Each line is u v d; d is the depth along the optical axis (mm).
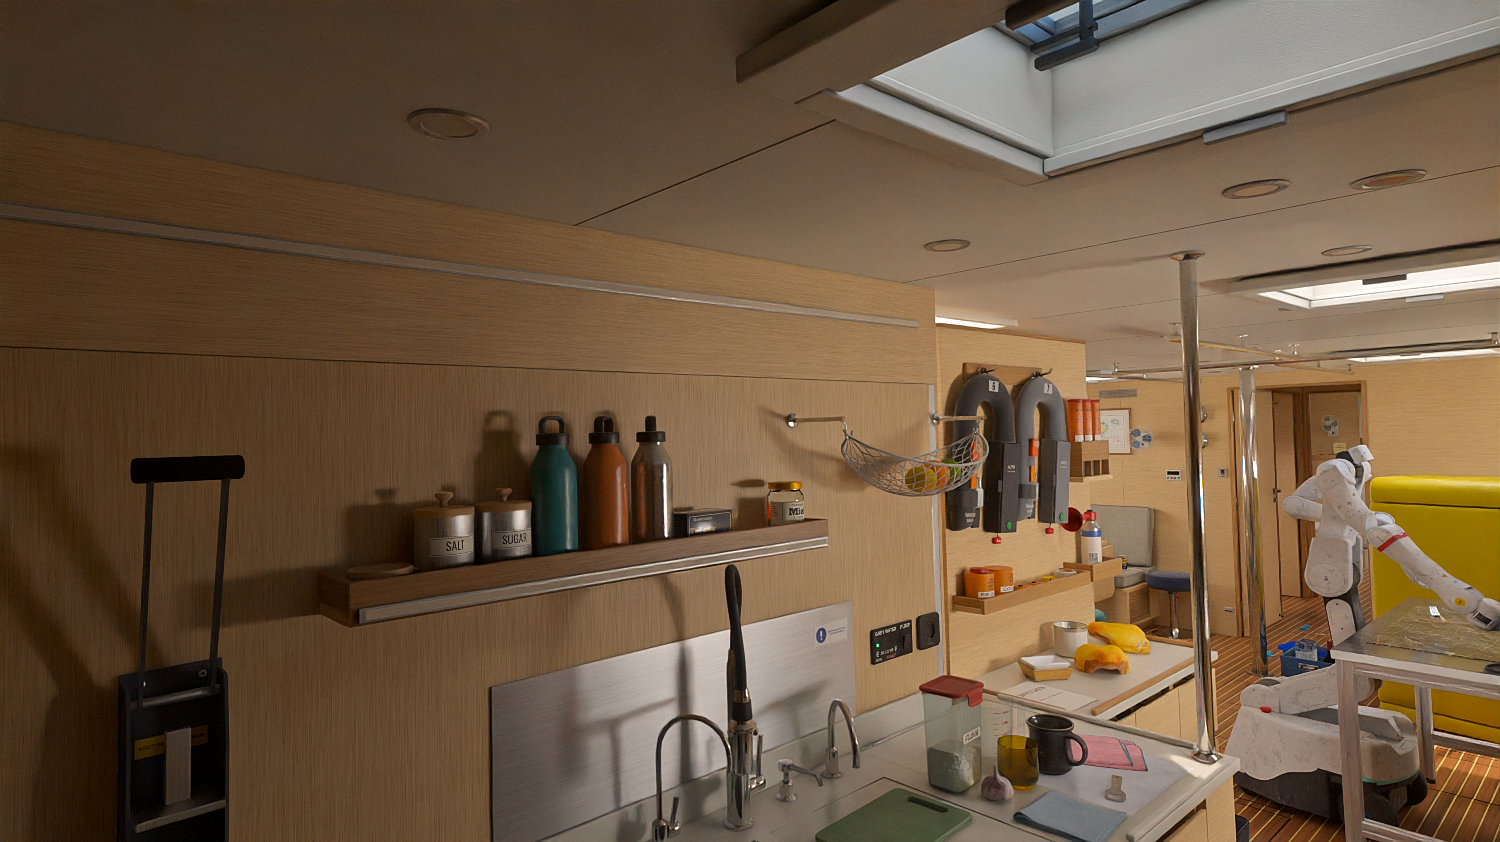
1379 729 3482
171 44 752
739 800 1475
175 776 963
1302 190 1315
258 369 1075
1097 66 1041
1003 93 1003
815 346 1799
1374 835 2884
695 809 1517
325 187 1136
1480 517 4199
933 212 1373
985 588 2310
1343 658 2929
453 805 1230
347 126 946
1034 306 2473
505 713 1283
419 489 1208
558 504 1252
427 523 1133
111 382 975
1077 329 3091
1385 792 3280
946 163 1124
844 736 1800
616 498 1321
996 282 2048
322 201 1133
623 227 1419
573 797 1359
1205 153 1001
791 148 1048
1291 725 3426
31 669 923
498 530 1193
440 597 1088
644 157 1068
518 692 1298
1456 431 5321
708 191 1222
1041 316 2700
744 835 1453
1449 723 4304
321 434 1122
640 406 1478
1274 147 1105
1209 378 6365
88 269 965
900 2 628
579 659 1379
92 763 955
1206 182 1253
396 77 823
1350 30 851
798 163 1106
